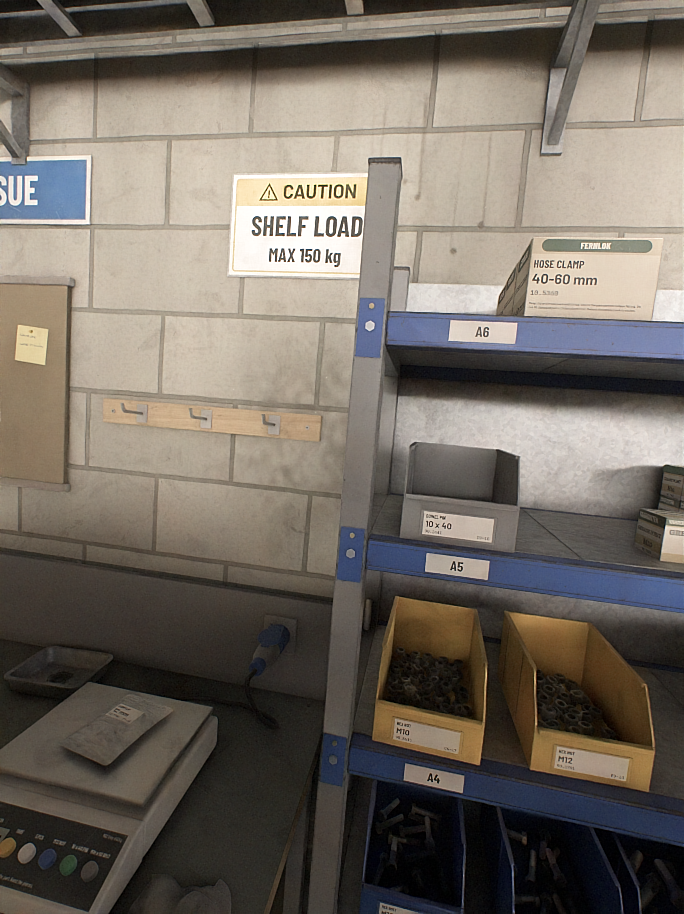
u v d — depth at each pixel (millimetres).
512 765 608
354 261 973
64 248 1101
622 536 729
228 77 994
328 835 634
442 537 589
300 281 1002
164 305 1066
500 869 693
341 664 610
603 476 913
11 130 1100
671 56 841
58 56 1062
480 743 598
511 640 754
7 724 899
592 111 872
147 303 1073
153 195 1048
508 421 937
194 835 698
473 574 570
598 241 577
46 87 1074
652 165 861
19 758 704
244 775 821
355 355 570
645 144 860
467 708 683
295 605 1048
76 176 1071
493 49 894
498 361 793
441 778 600
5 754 709
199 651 1103
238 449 1062
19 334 1124
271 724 910
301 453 1035
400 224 954
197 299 1050
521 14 880
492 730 674
